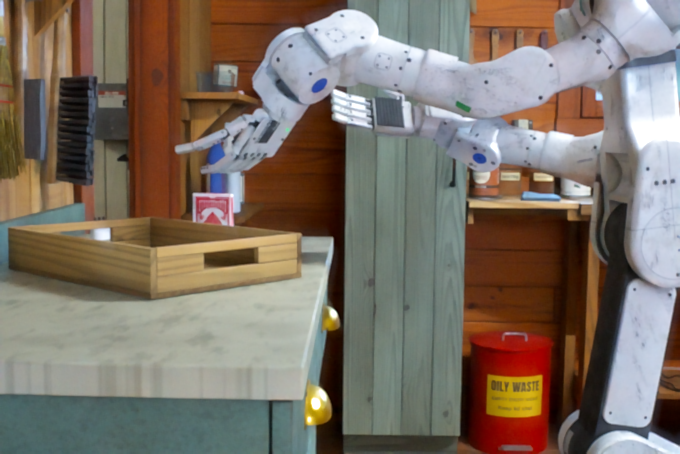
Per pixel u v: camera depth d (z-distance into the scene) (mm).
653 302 1662
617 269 1703
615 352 1668
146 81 2665
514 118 3443
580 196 3328
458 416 3128
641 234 1593
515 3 3403
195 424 803
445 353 3108
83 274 1180
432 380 3117
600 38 1401
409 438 3188
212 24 3428
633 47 1398
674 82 1628
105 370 789
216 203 1572
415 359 3111
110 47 3438
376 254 3080
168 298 1102
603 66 1409
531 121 3395
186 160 2971
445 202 3061
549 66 1396
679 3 1400
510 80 1397
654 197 1588
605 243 1758
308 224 3490
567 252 3387
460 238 3071
